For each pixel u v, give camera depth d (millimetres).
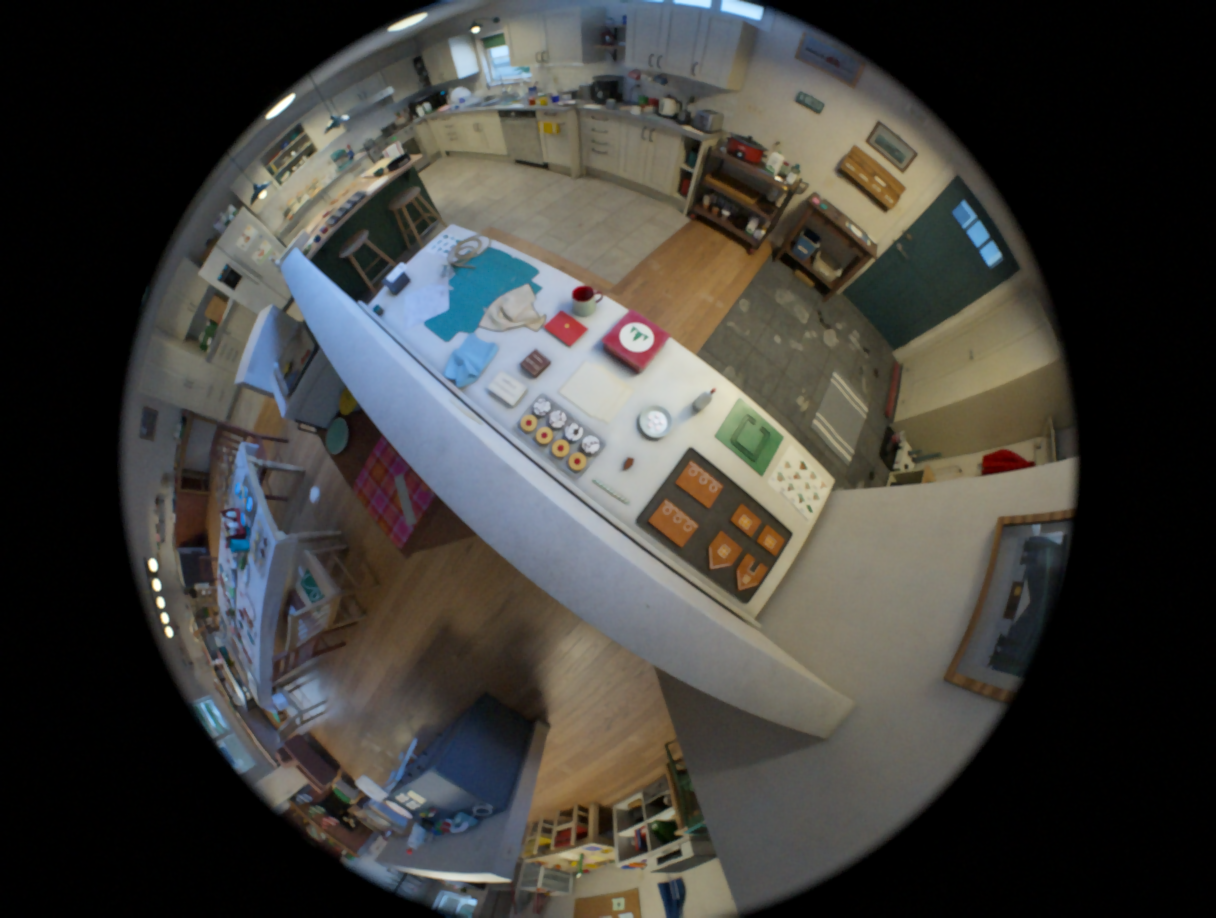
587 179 2180
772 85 541
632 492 991
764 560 947
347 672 1514
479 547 1701
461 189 2216
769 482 990
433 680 1551
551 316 1087
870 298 1692
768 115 856
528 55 735
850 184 952
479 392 1044
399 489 911
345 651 1550
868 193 886
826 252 1664
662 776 1406
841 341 1905
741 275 1978
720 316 1914
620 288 1945
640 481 996
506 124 1625
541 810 1314
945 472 1283
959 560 287
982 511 259
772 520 967
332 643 1554
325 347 451
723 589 939
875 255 1168
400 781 753
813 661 570
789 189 1190
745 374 1850
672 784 1174
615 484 995
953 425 1100
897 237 985
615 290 1943
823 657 548
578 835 1013
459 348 1061
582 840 903
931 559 386
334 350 449
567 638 1619
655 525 963
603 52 730
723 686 359
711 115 1014
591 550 395
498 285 1112
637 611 382
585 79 1142
